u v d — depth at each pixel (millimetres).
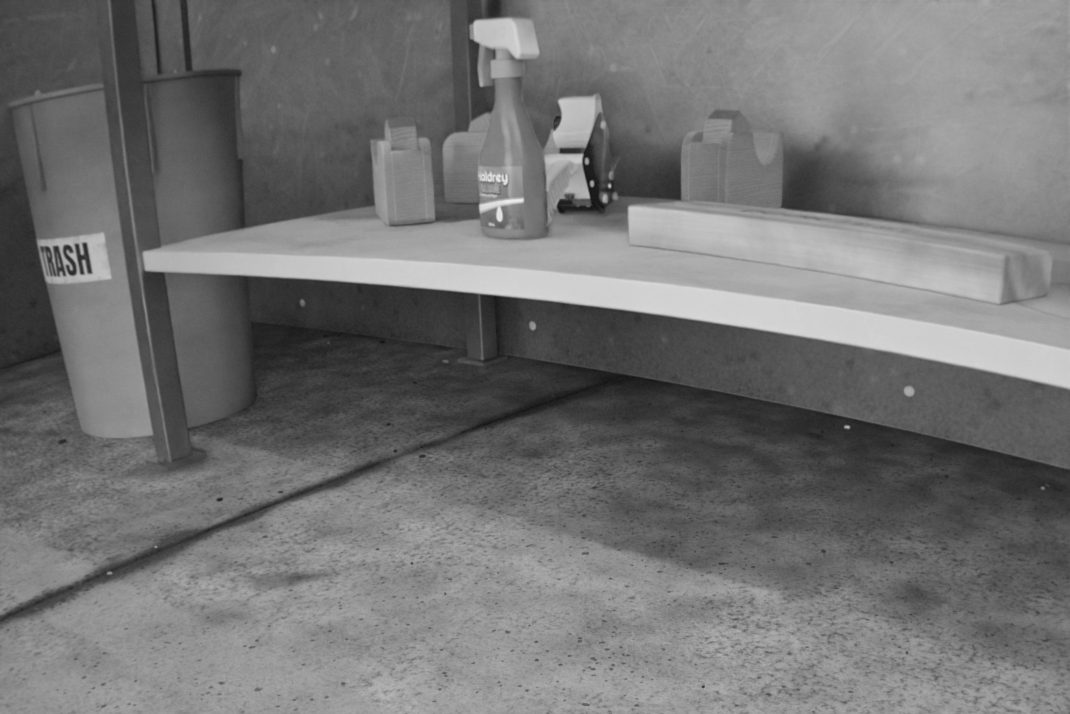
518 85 942
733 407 1455
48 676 847
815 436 1341
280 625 913
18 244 1882
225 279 1402
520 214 984
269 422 1459
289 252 1020
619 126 1409
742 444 1311
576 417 1420
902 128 1171
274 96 1797
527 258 889
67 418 1566
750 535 1060
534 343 1689
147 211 1149
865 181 1234
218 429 1444
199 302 1377
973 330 634
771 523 1087
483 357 1694
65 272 1305
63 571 1036
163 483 1255
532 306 1657
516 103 949
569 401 1489
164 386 1259
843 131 1219
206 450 1361
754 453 1281
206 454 1346
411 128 1140
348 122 1716
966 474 1223
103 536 1114
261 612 936
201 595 971
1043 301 744
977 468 1243
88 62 1835
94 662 865
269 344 1926
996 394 1258
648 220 919
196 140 1263
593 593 951
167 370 1254
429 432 1379
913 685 808
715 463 1249
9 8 1655
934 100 1129
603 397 1505
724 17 1234
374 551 1044
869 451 1291
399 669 842
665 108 1352
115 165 1116
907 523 1088
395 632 896
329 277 982
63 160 1207
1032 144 1084
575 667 839
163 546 1080
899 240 751
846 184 1251
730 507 1126
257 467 1287
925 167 1178
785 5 1178
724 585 961
